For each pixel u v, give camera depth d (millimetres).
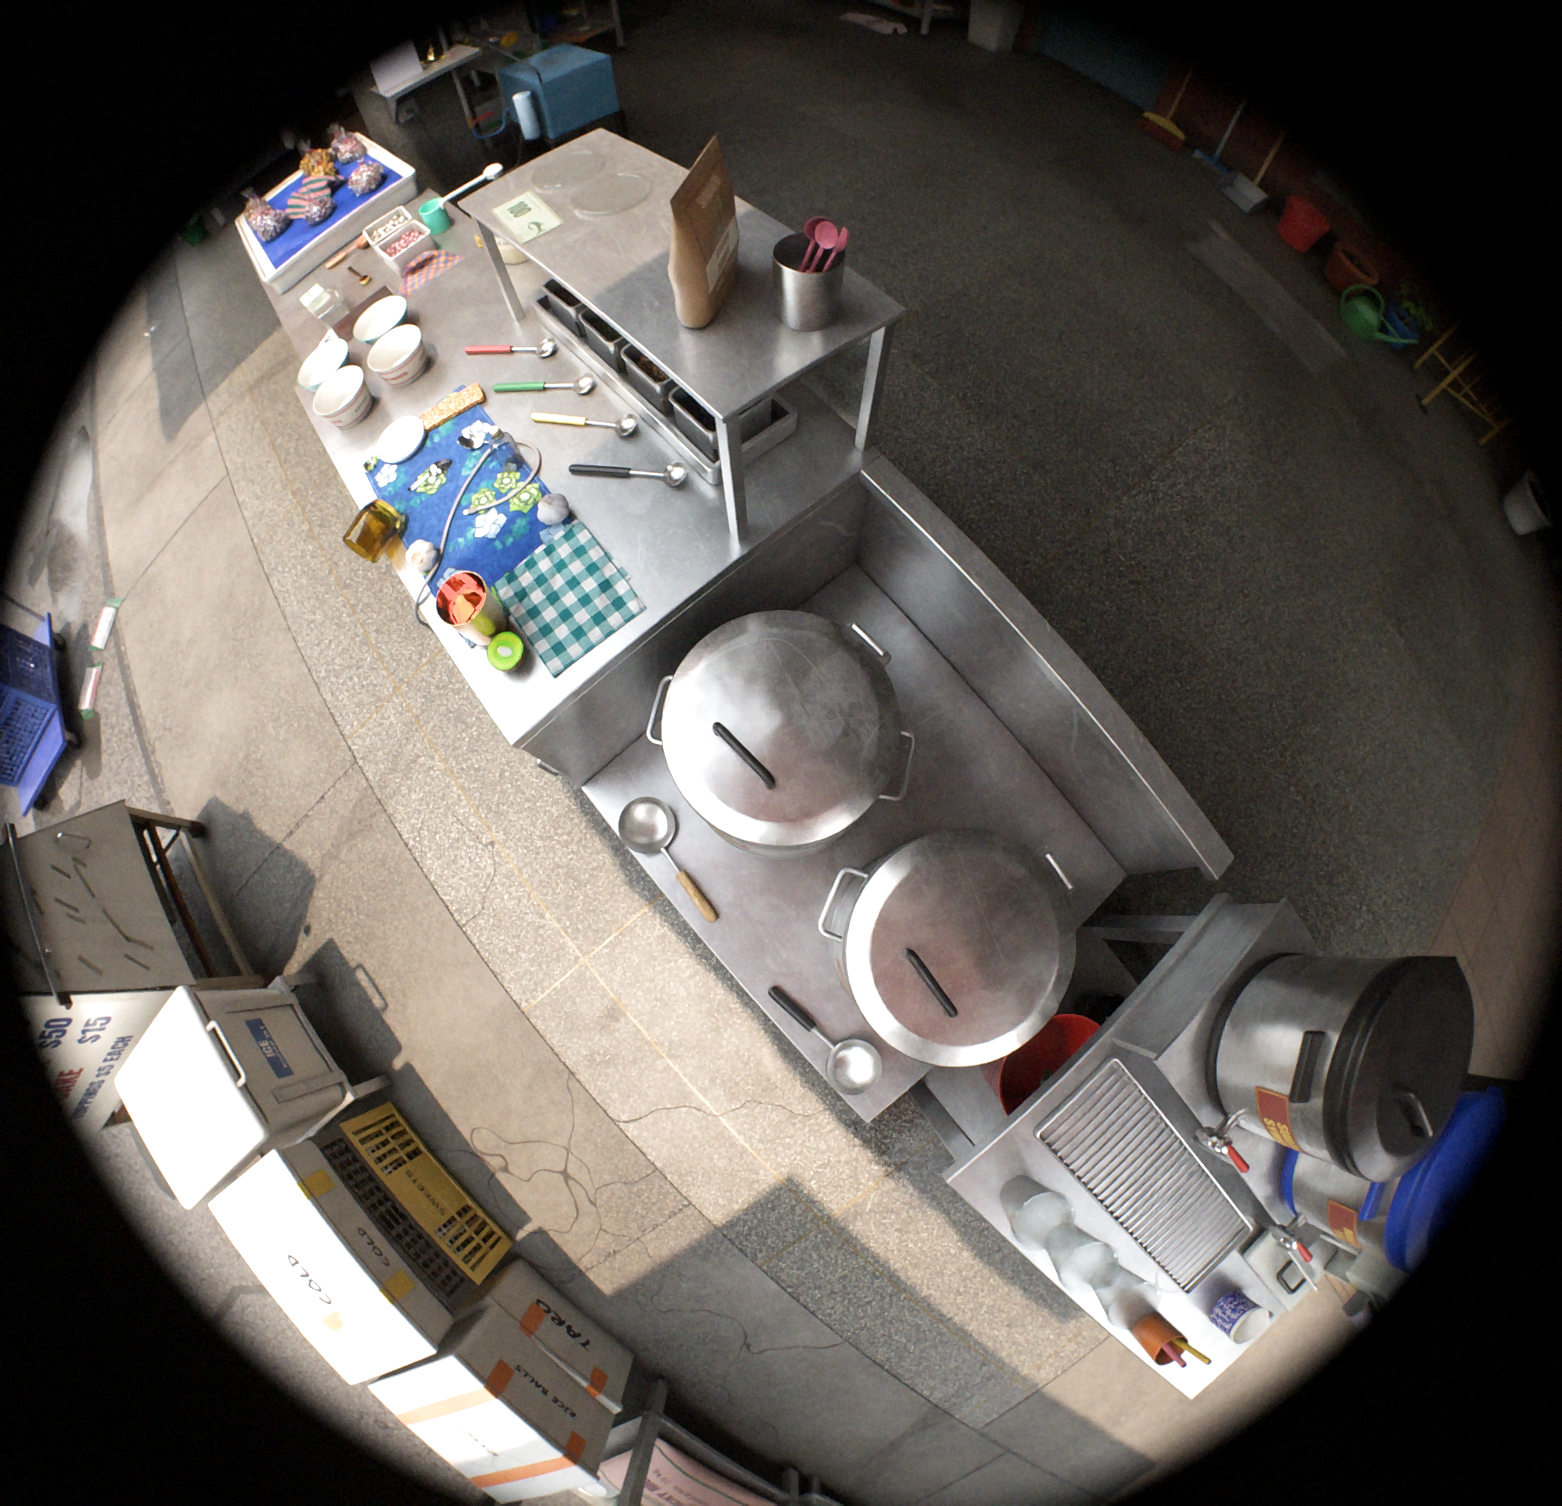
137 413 2136
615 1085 1688
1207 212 2381
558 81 1463
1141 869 1261
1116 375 2104
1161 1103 938
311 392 1109
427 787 1820
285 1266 993
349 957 1729
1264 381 2146
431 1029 1700
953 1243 1609
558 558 1022
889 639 1411
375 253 1441
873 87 2492
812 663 1028
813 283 660
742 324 745
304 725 1848
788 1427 1472
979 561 1037
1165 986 949
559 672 994
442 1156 1631
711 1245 1606
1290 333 2223
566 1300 1542
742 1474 1264
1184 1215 878
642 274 764
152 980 1128
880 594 1428
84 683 1855
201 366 2164
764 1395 1500
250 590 1932
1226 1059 741
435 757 1835
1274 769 1855
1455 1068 470
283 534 1969
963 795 1357
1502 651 1970
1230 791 1841
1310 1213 668
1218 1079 753
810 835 994
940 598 1244
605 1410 1214
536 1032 1709
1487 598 2016
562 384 1081
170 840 1639
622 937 1759
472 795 1818
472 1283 1282
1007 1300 1568
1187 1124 930
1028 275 2190
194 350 2194
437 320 1134
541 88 1453
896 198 2266
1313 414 2130
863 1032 1276
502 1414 965
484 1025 1708
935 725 1381
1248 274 2290
